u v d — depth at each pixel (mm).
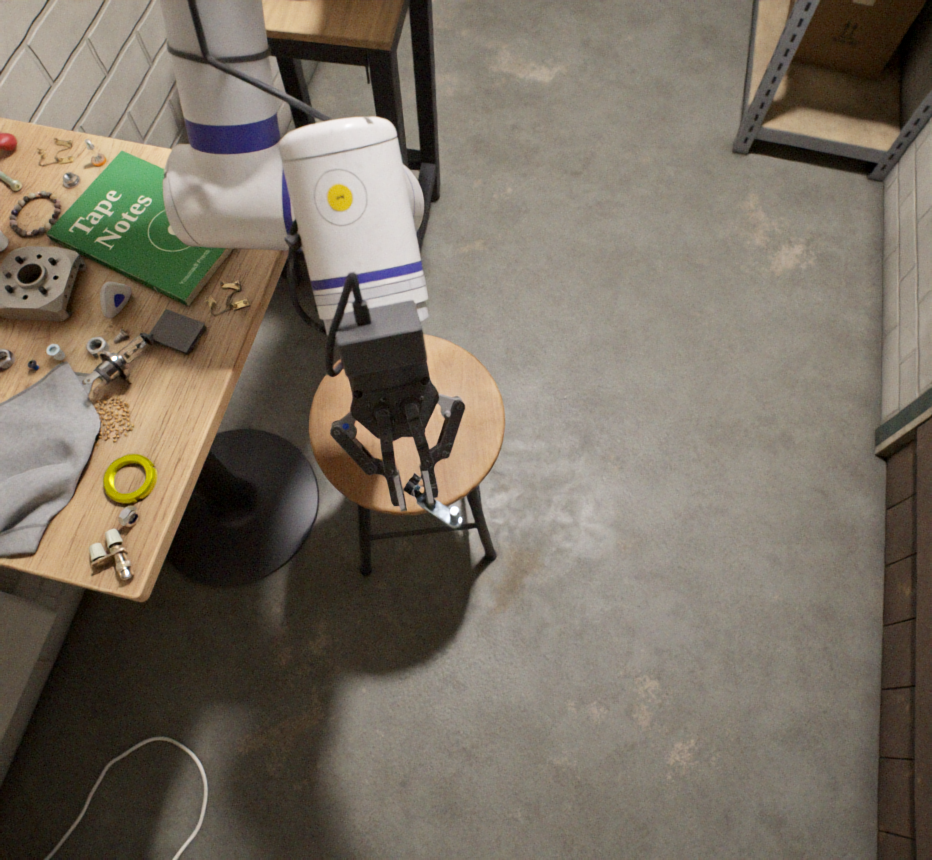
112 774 1333
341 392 1133
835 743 1364
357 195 578
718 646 1431
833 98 1864
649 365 1671
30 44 1020
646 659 1420
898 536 1458
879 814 1304
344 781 1333
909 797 1230
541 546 1504
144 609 1448
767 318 1722
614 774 1341
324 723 1370
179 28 607
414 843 1295
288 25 1094
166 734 1360
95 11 1130
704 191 1867
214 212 699
